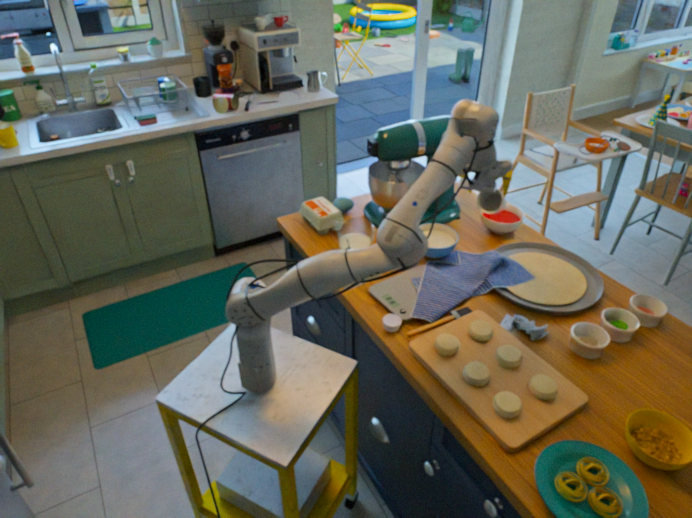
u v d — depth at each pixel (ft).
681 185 8.981
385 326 4.435
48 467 6.663
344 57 23.420
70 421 7.245
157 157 8.686
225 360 4.841
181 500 6.289
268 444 4.097
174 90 8.730
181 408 4.390
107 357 8.222
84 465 6.683
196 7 9.534
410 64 22.390
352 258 3.729
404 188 5.433
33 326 8.854
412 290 4.821
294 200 10.486
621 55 16.327
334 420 6.554
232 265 10.258
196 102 9.395
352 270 3.702
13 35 8.493
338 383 4.605
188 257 10.217
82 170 8.207
